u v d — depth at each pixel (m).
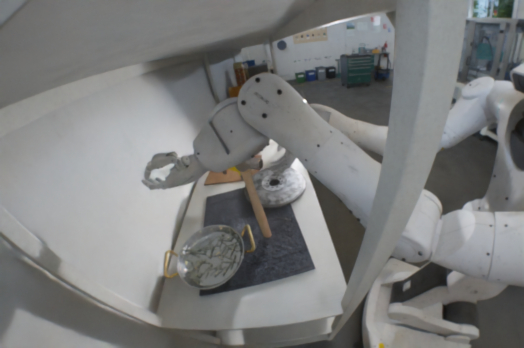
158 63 0.686
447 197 1.592
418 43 0.080
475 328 0.473
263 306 0.435
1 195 0.153
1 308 0.105
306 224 0.644
